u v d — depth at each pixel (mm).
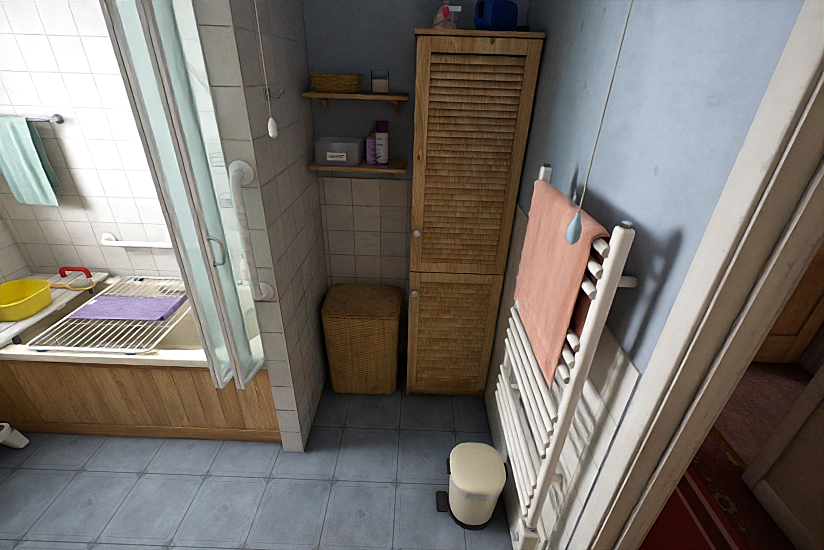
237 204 1199
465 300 1901
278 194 1425
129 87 998
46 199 1993
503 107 1473
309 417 1986
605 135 915
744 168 507
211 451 1890
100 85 1798
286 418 1783
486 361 2084
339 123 1863
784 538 1609
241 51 1091
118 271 2287
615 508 823
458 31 1344
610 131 892
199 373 1732
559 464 1105
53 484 1721
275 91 1359
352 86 1630
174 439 1944
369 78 1765
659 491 772
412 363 2102
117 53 960
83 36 1703
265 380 1745
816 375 1518
